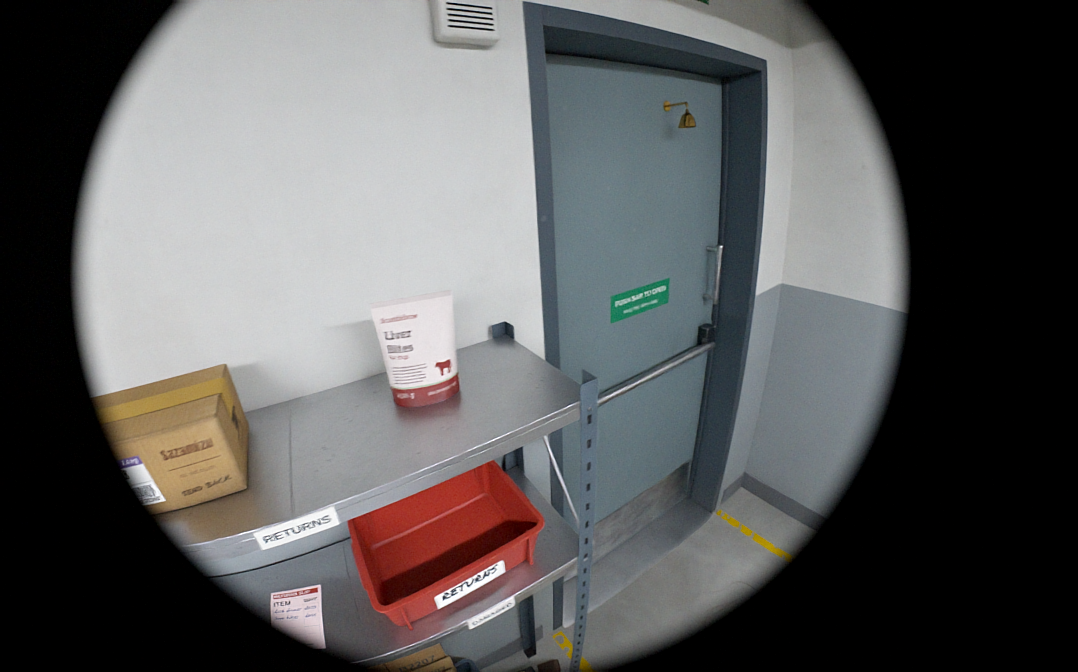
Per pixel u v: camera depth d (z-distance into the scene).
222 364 0.514
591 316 1.155
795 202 1.365
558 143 0.965
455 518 0.766
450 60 0.649
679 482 1.708
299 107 0.553
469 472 0.803
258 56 0.509
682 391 1.516
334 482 0.430
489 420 0.530
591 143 1.017
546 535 0.711
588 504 0.623
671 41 0.893
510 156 0.747
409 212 0.673
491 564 0.600
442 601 0.559
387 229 0.660
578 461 1.279
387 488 0.427
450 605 0.582
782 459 1.574
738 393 1.481
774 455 1.612
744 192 1.290
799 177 1.329
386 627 0.541
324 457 0.475
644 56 0.974
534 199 0.795
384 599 0.571
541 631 1.202
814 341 1.389
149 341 0.511
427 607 0.552
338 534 0.734
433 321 0.569
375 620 0.553
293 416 0.571
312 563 0.667
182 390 0.440
